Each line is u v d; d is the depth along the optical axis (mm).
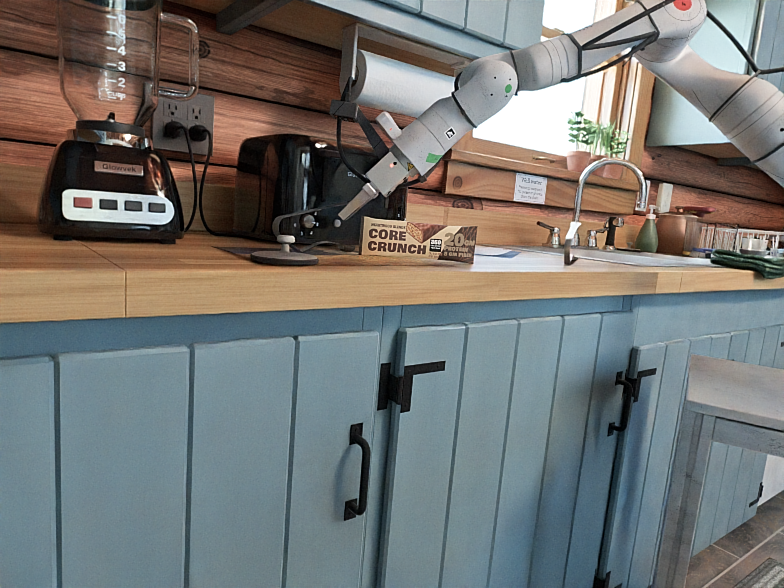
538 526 1021
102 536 551
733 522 1652
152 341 567
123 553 567
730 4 1878
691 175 2393
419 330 760
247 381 616
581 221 1933
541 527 1028
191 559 613
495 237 1685
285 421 655
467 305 836
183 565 612
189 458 594
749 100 830
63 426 512
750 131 841
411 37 1053
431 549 852
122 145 762
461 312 831
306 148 926
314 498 701
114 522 556
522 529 991
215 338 607
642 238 2045
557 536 1067
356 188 996
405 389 760
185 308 537
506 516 955
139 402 550
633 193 2107
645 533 1300
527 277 840
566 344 974
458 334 806
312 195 943
